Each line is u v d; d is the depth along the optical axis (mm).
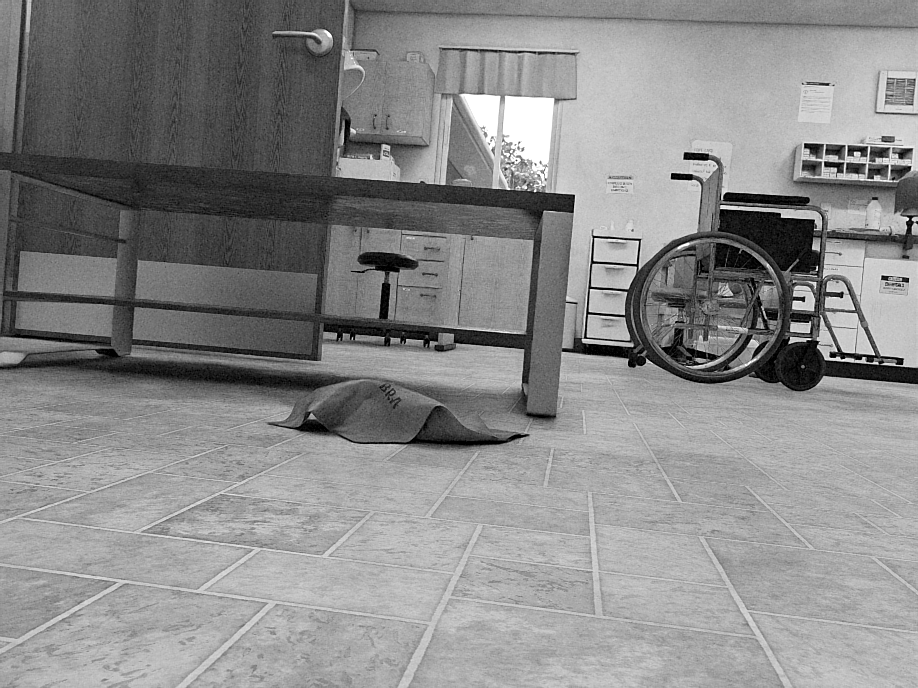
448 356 3742
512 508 825
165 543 616
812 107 5672
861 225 5640
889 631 555
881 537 832
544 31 5925
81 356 2159
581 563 654
